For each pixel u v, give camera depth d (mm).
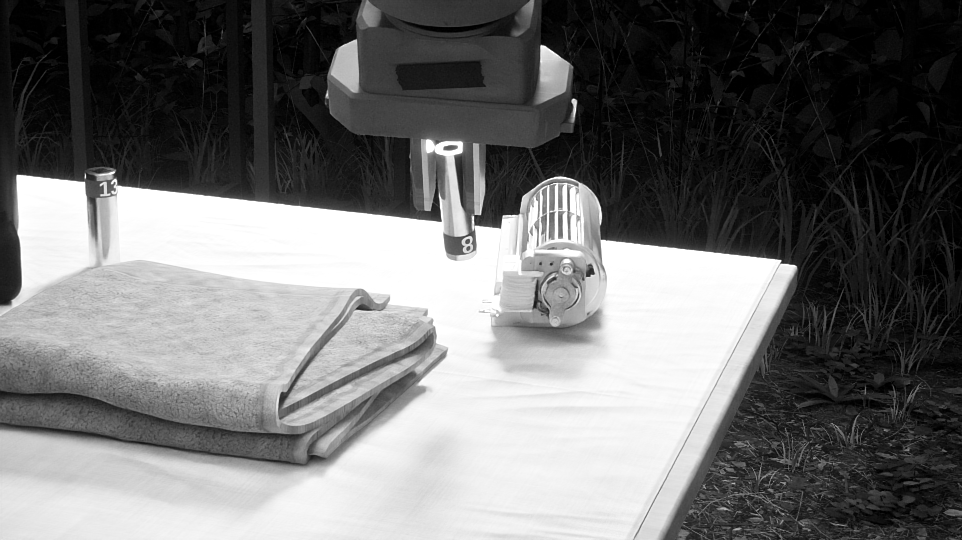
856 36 3792
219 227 1228
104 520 799
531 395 950
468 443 888
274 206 1280
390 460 867
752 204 3354
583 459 873
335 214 1264
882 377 3033
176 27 4438
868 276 3347
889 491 2603
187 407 850
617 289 1120
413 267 1153
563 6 4792
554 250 1022
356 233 1221
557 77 874
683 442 895
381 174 3965
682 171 3503
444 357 1001
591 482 848
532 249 1052
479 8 806
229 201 1290
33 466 852
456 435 897
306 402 880
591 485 845
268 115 2739
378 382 912
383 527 798
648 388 963
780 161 3578
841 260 3376
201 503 818
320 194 3805
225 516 805
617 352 1014
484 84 852
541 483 846
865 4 3770
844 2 3669
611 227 3559
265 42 2702
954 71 3735
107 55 5256
